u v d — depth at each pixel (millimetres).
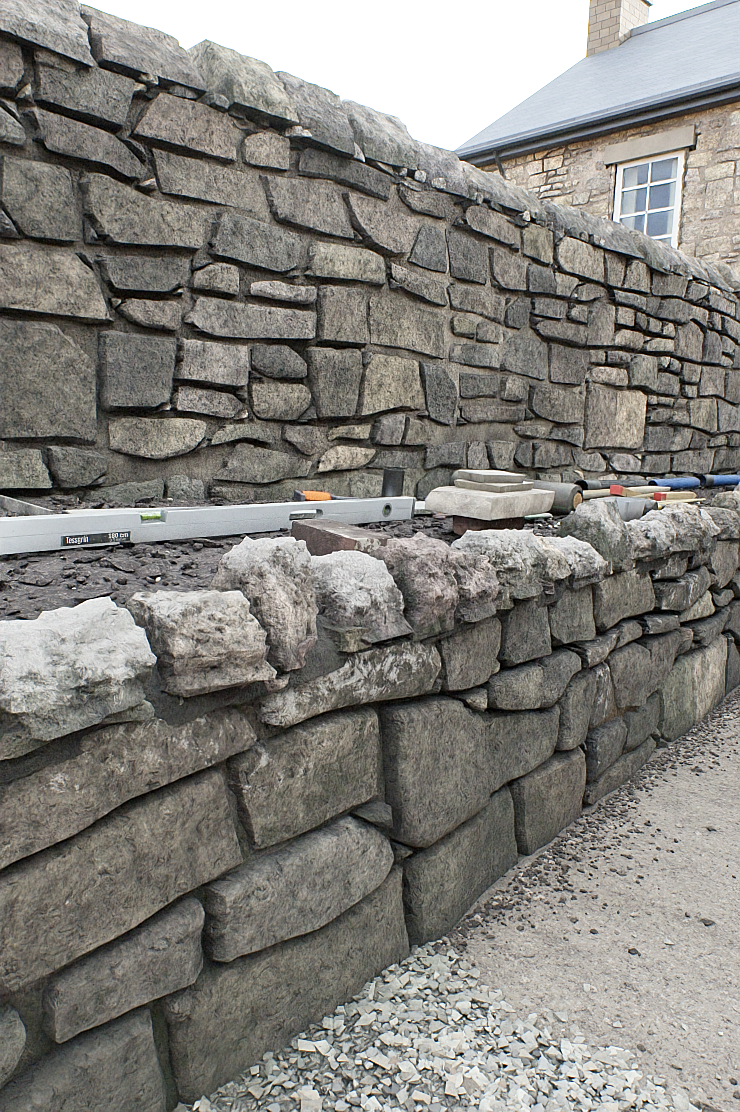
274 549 1168
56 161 1921
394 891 1431
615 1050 1266
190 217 2154
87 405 2037
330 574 1266
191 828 1055
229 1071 1150
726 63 10884
